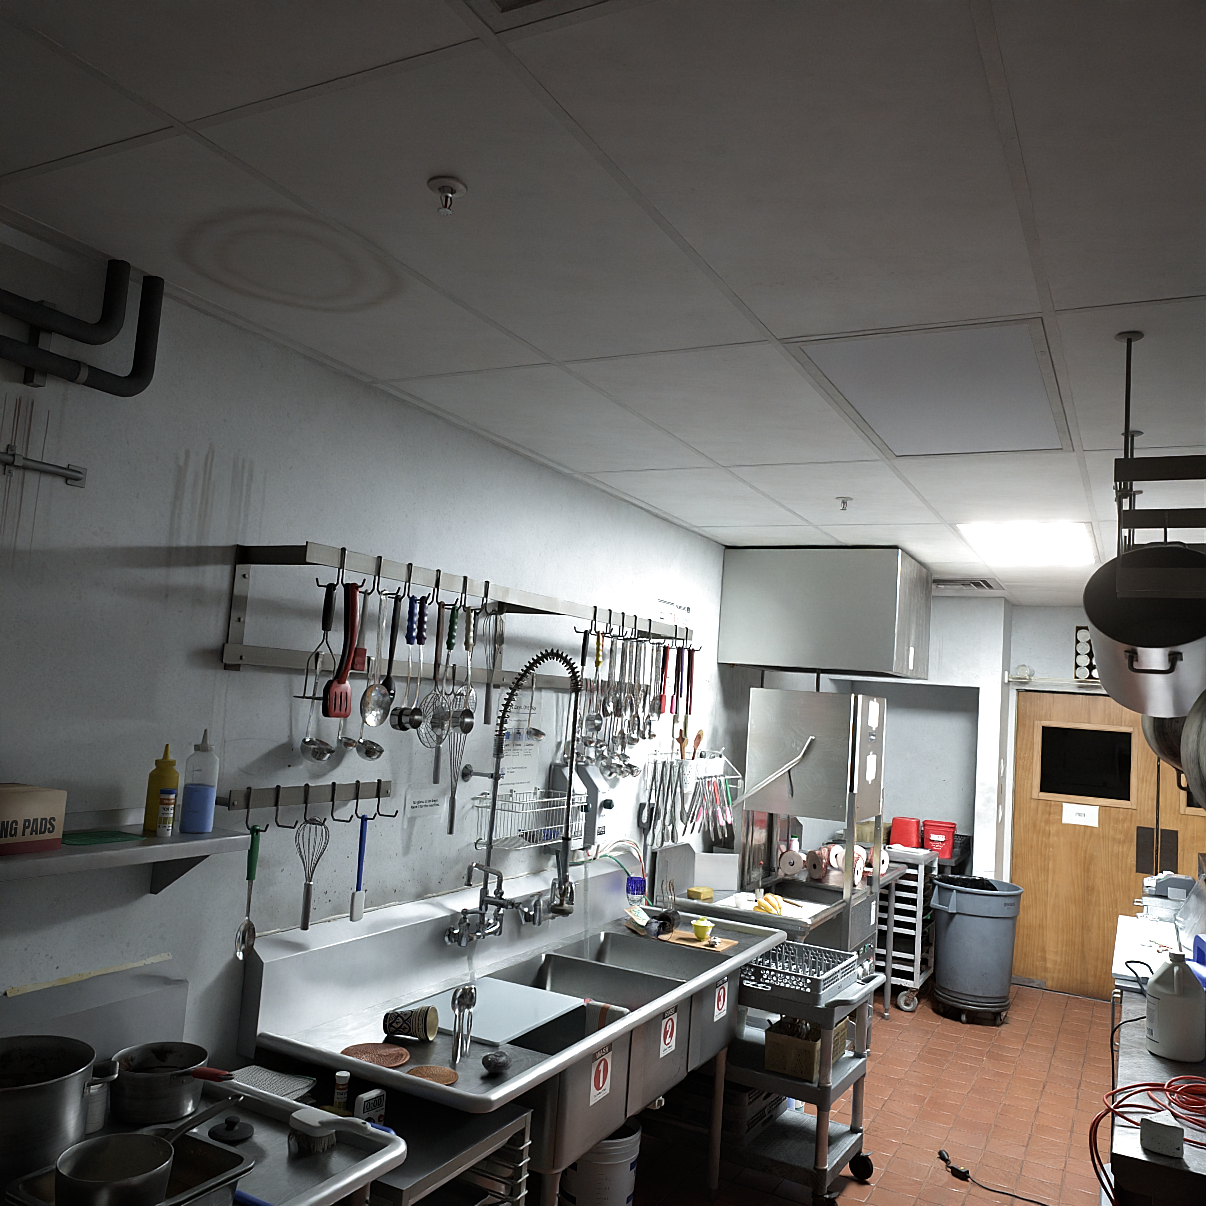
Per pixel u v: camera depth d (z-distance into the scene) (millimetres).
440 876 3463
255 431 2706
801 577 5492
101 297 2301
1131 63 1345
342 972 2943
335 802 3004
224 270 2271
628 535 4667
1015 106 1456
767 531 5157
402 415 3237
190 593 2532
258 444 2716
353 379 3025
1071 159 1582
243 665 2686
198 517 2549
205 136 1700
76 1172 1741
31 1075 2031
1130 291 2040
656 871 4930
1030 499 3987
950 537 4949
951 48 1342
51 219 2070
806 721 5324
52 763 2221
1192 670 2374
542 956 3803
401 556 3247
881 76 1411
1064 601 7139
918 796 7973
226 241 2115
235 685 2664
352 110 1591
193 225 2049
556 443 3640
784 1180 4047
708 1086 3989
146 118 1658
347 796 2916
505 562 3775
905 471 3678
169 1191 1812
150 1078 2165
